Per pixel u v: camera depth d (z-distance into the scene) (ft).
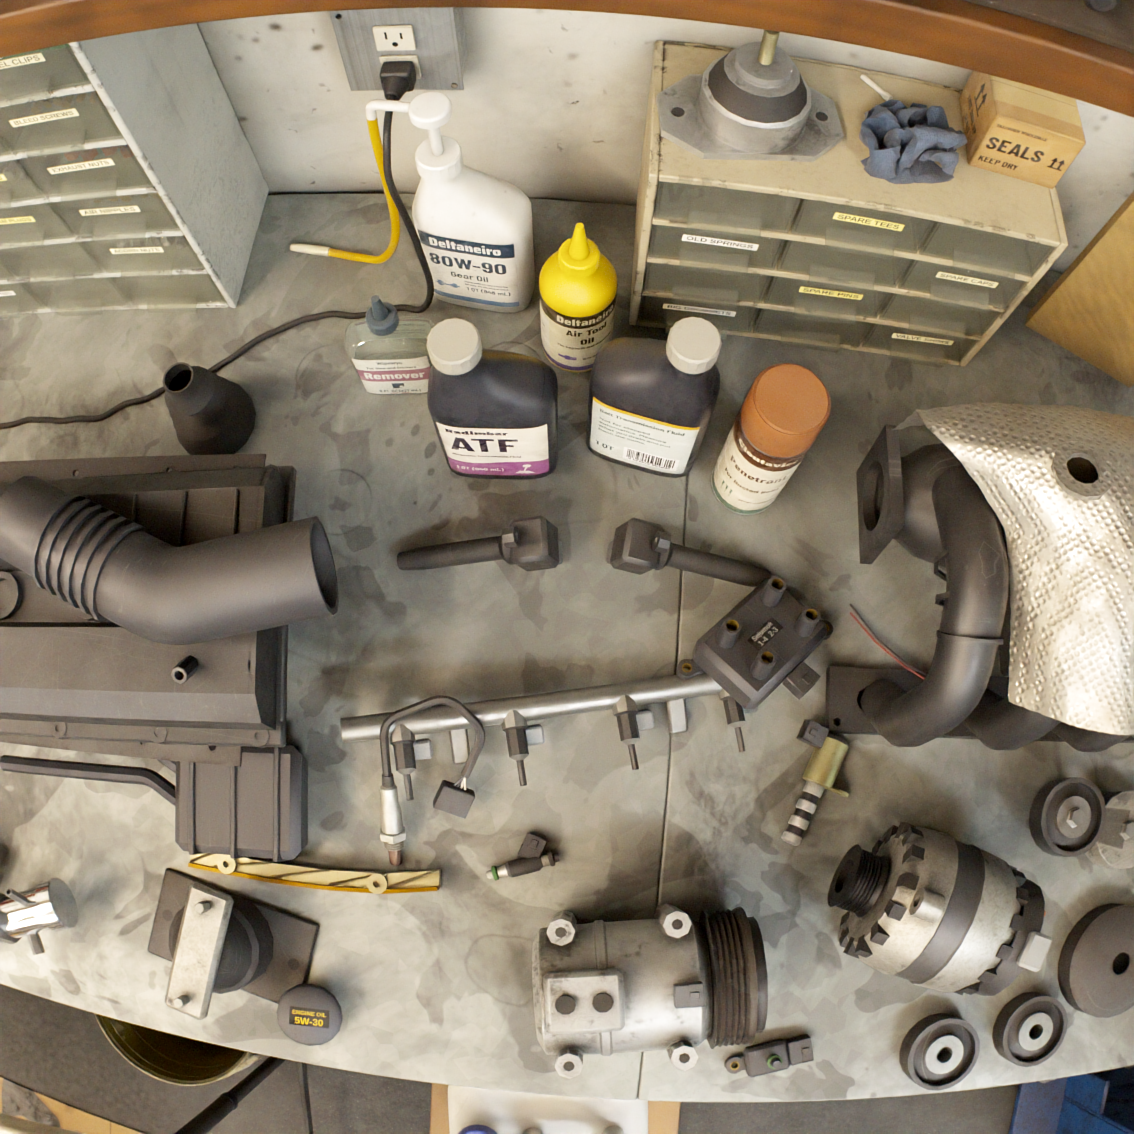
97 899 2.626
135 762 2.729
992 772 2.733
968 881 2.241
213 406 2.752
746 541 2.895
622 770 2.740
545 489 2.928
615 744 2.757
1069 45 1.227
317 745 2.750
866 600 2.855
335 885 2.599
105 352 3.045
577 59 2.478
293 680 2.793
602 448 2.836
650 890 2.661
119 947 2.593
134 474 2.507
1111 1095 4.619
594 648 2.820
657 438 2.622
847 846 2.687
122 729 2.343
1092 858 2.634
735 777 2.736
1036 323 3.032
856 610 2.834
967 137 2.259
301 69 2.540
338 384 3.008
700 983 2.178
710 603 2.852
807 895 2.655
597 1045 2.254
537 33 2.374
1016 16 1.237
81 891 2.630
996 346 3.061
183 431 2.814
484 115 2.771
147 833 2.679
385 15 2.143
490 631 2.830
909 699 2.357
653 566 2.685
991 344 3.062
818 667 2.809
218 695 2.194
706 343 2.201
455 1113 3.160
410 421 2.978
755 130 2.137
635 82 2.561
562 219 3.151
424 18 2.157
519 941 2.626
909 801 2.716
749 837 2.696
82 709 2.215
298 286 3.093
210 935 2.324
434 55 2.308
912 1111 4.877
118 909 2.621
